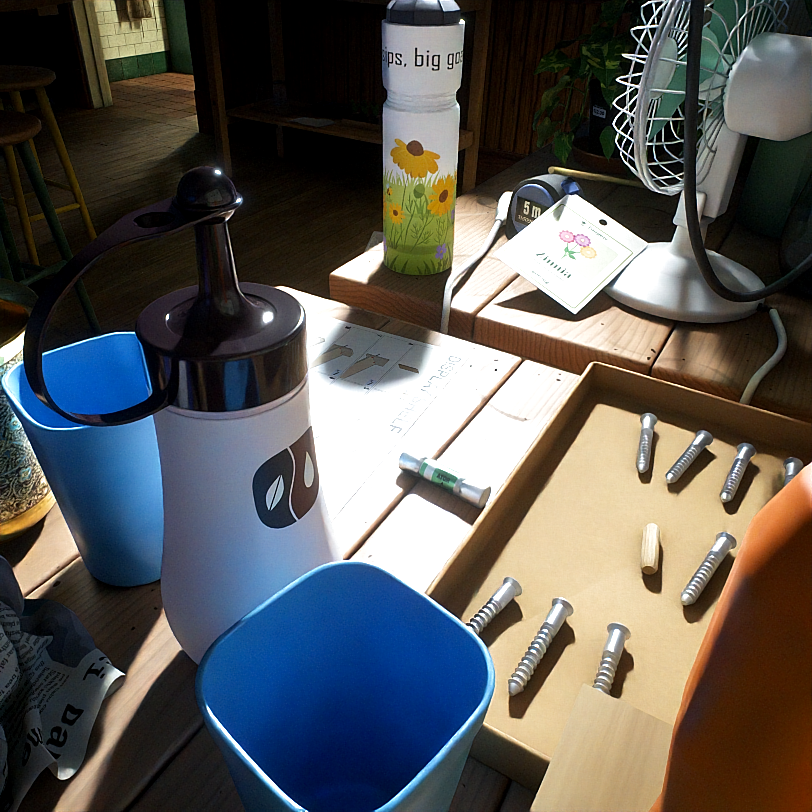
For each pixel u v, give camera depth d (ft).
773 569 0.311
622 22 9.196
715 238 2.340
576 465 1.318
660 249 1.961
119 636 0.989
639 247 1.981
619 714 0.664
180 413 0.685
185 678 0.938
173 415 0.691
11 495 1.054
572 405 1.437
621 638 0.966
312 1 11.221
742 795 0.356
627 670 0.958
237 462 0.714
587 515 1.207
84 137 13.057
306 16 11.402
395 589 0.670
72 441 0.845
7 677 0.810
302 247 9.104
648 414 1.403
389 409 1.461
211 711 0.551
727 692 0.348
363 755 0.802
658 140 3.390
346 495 1.240
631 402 1.498
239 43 12.298
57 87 15.042
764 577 0.315
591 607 1.045
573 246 1.942
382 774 0.807
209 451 0.704
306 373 0.737
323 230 9.618
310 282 8.249
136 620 1.012
